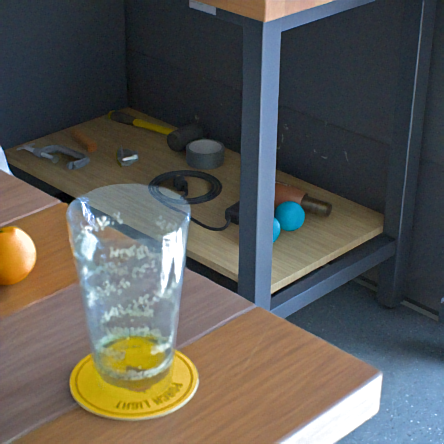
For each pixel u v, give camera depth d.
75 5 2.911
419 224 2.583
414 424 2.270
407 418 2.287
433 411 2.309
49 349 0.895
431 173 2.505
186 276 0.998
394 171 2.481
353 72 2.573
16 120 2.904
